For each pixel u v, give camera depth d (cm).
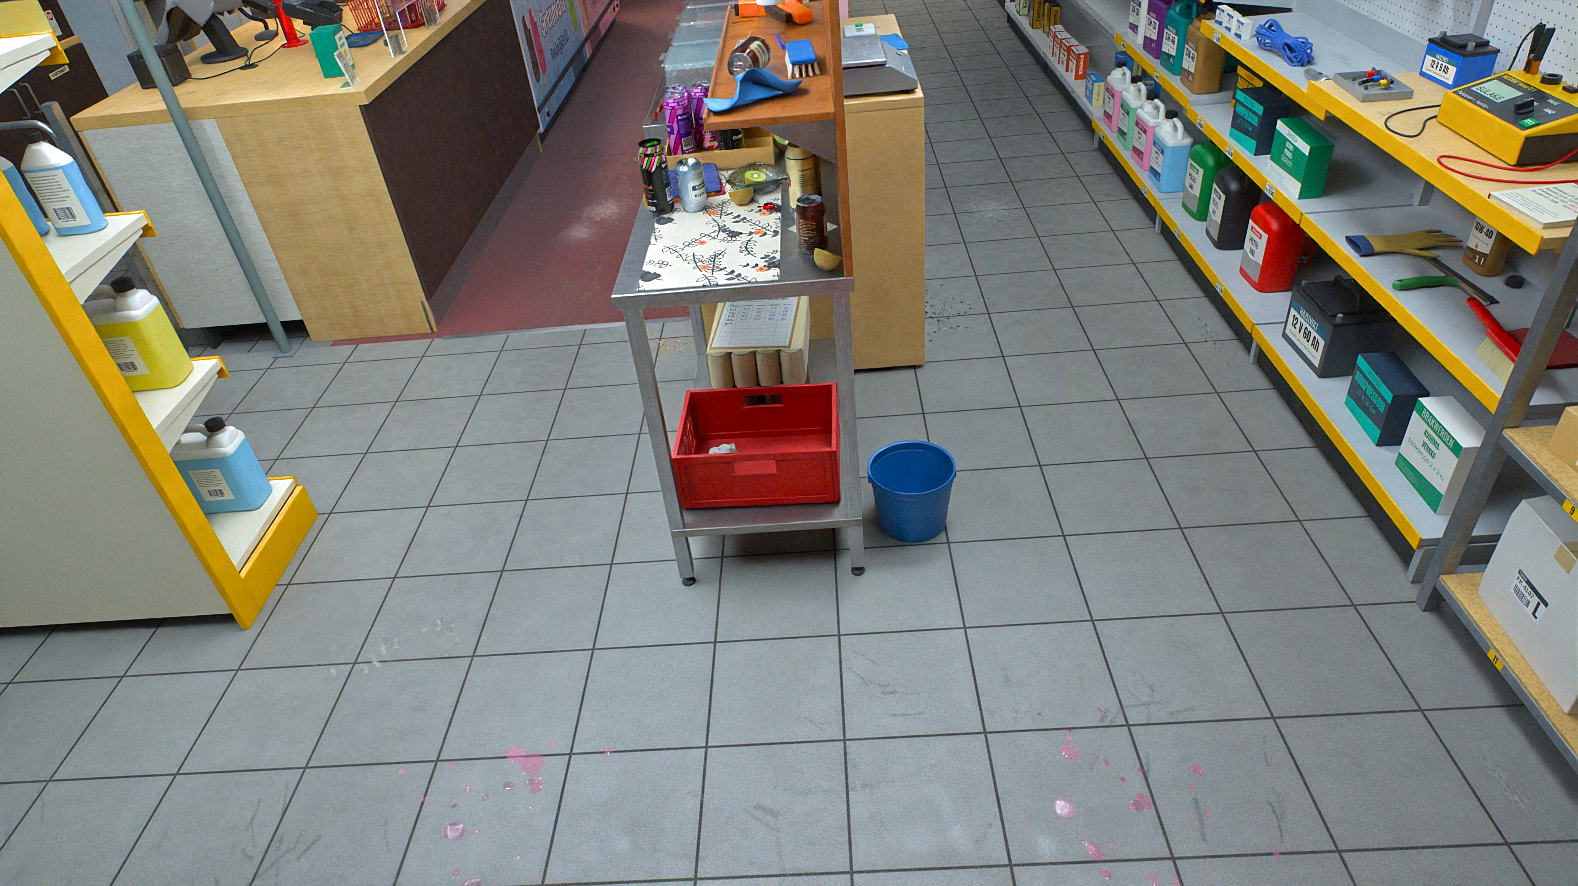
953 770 199.2
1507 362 205.6
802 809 195.1
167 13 356.7
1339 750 194.8
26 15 430.8
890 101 270.0
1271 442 275.2
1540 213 181.6
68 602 247.7
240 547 257.0
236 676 238.7
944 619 232.6
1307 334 277.6
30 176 210.1
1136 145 408.1
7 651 253.3
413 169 360.2
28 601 247.6
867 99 271.2
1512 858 174.2
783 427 262.9
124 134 330.2
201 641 249.7
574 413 320.3
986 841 186.0
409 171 356.5
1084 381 308.3
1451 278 238.8
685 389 326.0
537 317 378.0
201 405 346.8
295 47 383.8
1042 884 178.2
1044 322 339.9
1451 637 214.7
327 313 371.1
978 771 198.4
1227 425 283.3
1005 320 343.5
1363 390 252.6
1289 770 192.2
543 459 300.9
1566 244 170.3
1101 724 204.8
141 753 222.0
